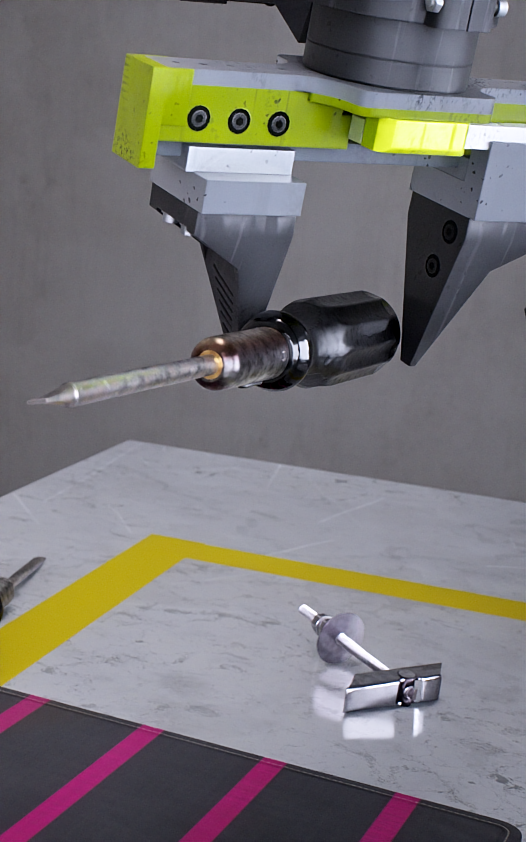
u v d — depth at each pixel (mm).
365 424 2347
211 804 643
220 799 649
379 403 2334
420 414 2308
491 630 904
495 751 726
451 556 1059
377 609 931
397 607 938
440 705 780
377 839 620
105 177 2492
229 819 630
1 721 717
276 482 1249
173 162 507
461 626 908
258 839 614
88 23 2475
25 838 603
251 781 668
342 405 2360
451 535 1115
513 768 707
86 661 813
